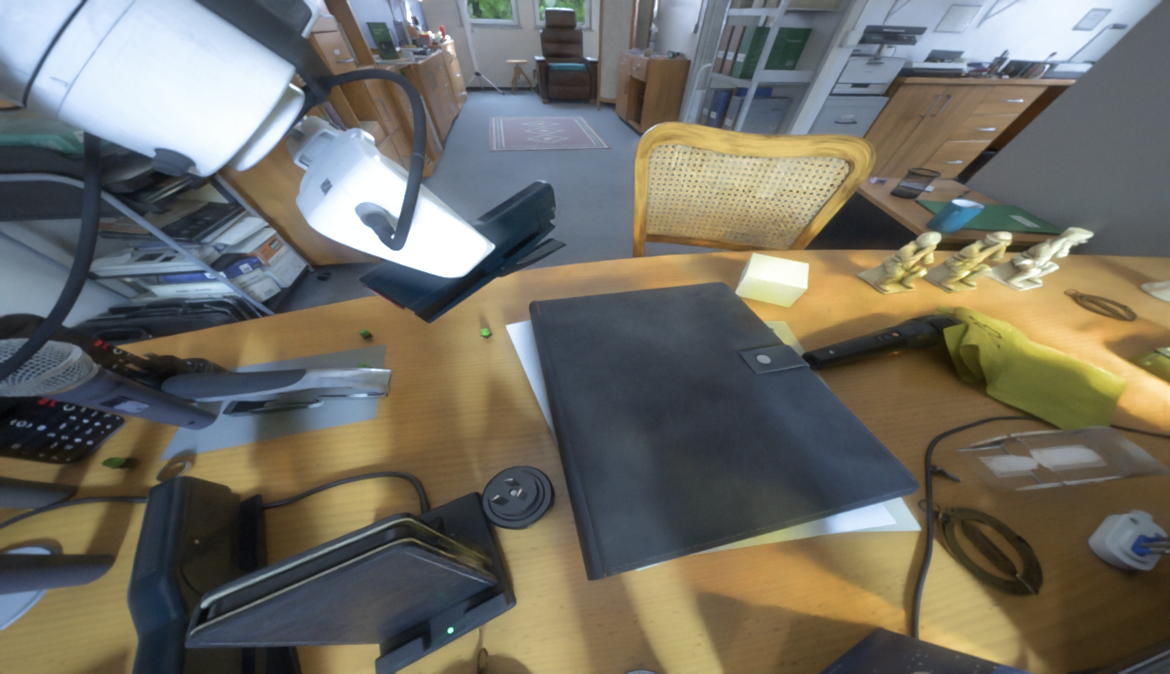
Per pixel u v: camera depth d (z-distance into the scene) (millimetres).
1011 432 352
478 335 437
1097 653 227
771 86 2213
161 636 171
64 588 238
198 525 219
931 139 2370
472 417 348
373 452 317
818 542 272
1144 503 302
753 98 2026
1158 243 843
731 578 253
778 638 229
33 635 220
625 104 3927
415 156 126
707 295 415
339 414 346
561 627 230
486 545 255
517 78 5748
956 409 372
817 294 525
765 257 517
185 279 1149
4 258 922
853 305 506
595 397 296
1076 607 245
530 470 280
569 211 2248
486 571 220
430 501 287
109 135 135
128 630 223
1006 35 2337
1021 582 254
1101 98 957
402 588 167
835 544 271
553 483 301
